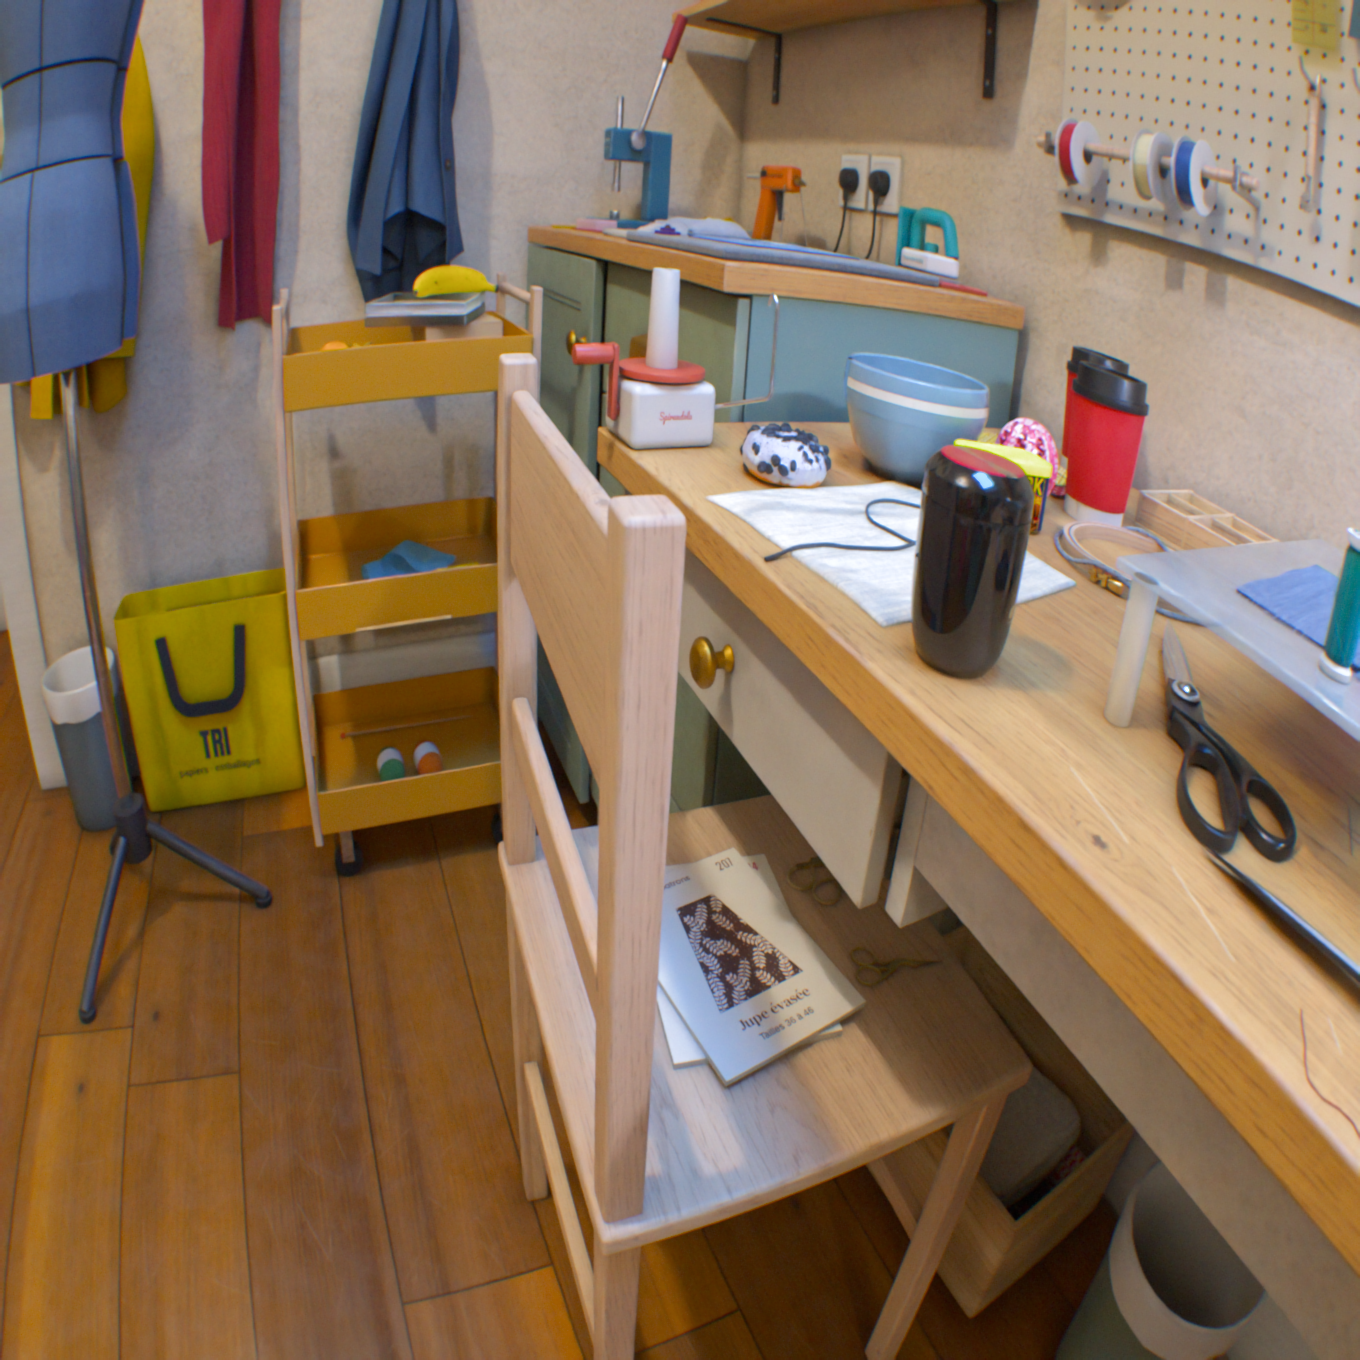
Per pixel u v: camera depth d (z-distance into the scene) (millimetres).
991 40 1018
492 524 1655
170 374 1410
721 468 749
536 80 1525
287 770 1641
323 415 1587
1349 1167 184
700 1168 559
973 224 1142
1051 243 1004
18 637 1394
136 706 1442
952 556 425
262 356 1489
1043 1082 1026
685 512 664
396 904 1436
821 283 912
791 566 567
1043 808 355
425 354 1205
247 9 1183
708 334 959
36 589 1397
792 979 701
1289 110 597
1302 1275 224
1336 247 584
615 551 367
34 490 1334
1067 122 847
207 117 1191
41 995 1085
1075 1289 885
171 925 1294
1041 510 682
